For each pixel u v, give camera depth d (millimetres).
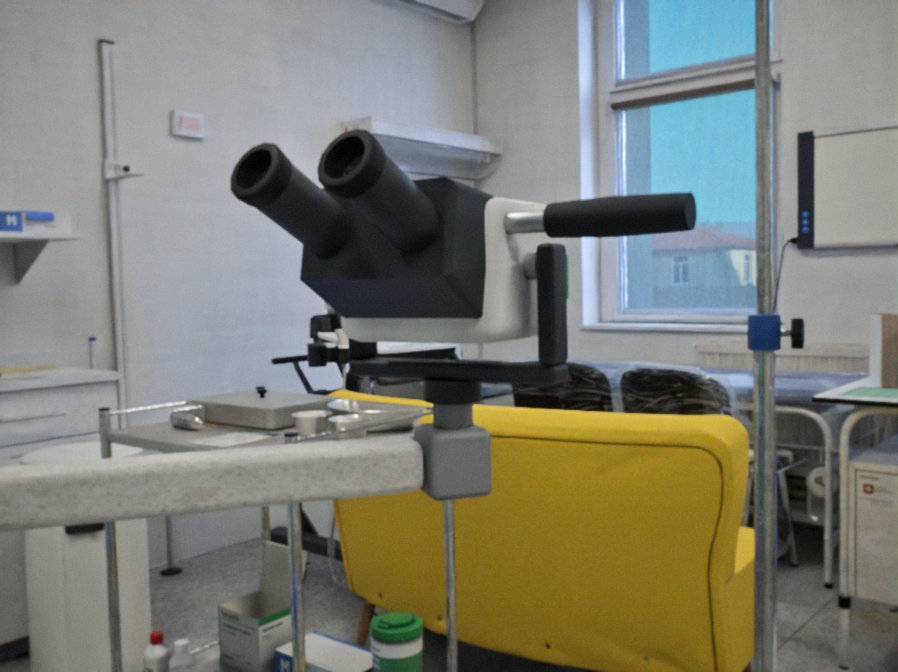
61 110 3283
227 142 3849
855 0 3762
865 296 3808
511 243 528
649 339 4508
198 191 3742
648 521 2022
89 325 3383
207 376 3794
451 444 561
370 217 457
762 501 1020
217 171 3812
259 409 1776
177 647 1799
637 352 4558
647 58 4588
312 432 1692
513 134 4996
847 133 3786
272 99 4031
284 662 1898
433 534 2348
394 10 4631
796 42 3934
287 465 535
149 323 3578
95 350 3315
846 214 3809
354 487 548
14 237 2867
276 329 4075
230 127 3859
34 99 3206
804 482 3974
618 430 2008
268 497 532
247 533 3971
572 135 4738
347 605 3172
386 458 553
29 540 2506
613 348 4651
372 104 4521
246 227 3935
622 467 2016
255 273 3977
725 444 1933
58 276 3287
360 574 2665
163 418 3635
